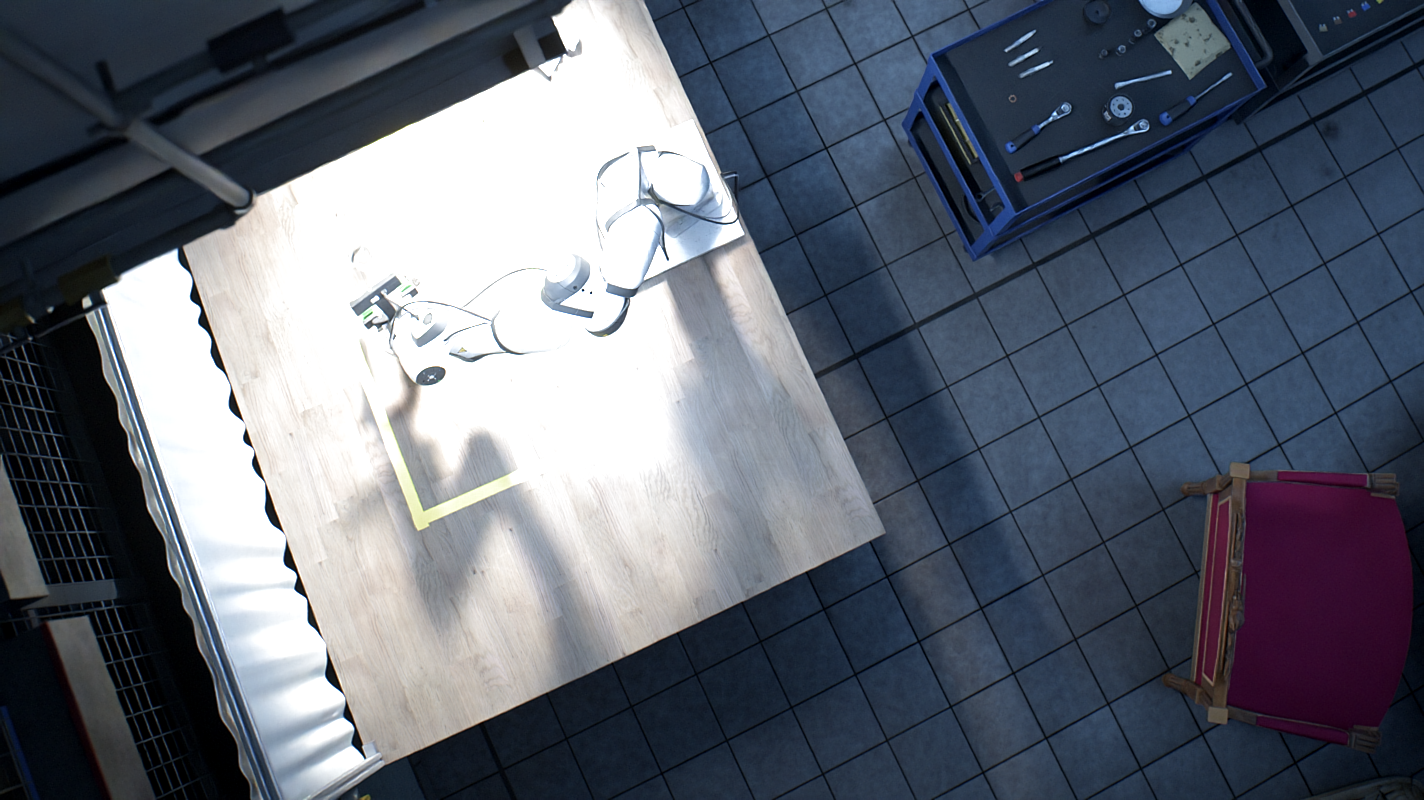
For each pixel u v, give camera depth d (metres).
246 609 3.147
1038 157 3.893
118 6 1.495
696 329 3.795
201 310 4.183
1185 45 3.978
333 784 3.061
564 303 3.315
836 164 4.715
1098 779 4.182
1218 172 4.714
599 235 3.489
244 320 3.791
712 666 4.274
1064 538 4.384
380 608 3.587
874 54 4.823
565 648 3.565
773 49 4.825
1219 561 3.719
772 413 3.734
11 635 4.270
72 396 3.144
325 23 1.767
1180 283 4.609
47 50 1.506
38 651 2.094
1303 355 4.546
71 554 3.593
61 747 2.054
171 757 2.950
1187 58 3.969
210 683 2.995
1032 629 4.306
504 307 3.410
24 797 2.420
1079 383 4.519
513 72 2.246
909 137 4.584
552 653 3.561
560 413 3.731
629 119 3.955
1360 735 3.649
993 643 4.295
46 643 2.090
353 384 3.747
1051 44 3.983
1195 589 4.340
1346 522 3.988
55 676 2.084
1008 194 3.863
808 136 4.741
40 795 2.034
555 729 4.217
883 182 4.699
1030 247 4.641
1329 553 3.949
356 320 3.794
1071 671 4.272
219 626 2.844
